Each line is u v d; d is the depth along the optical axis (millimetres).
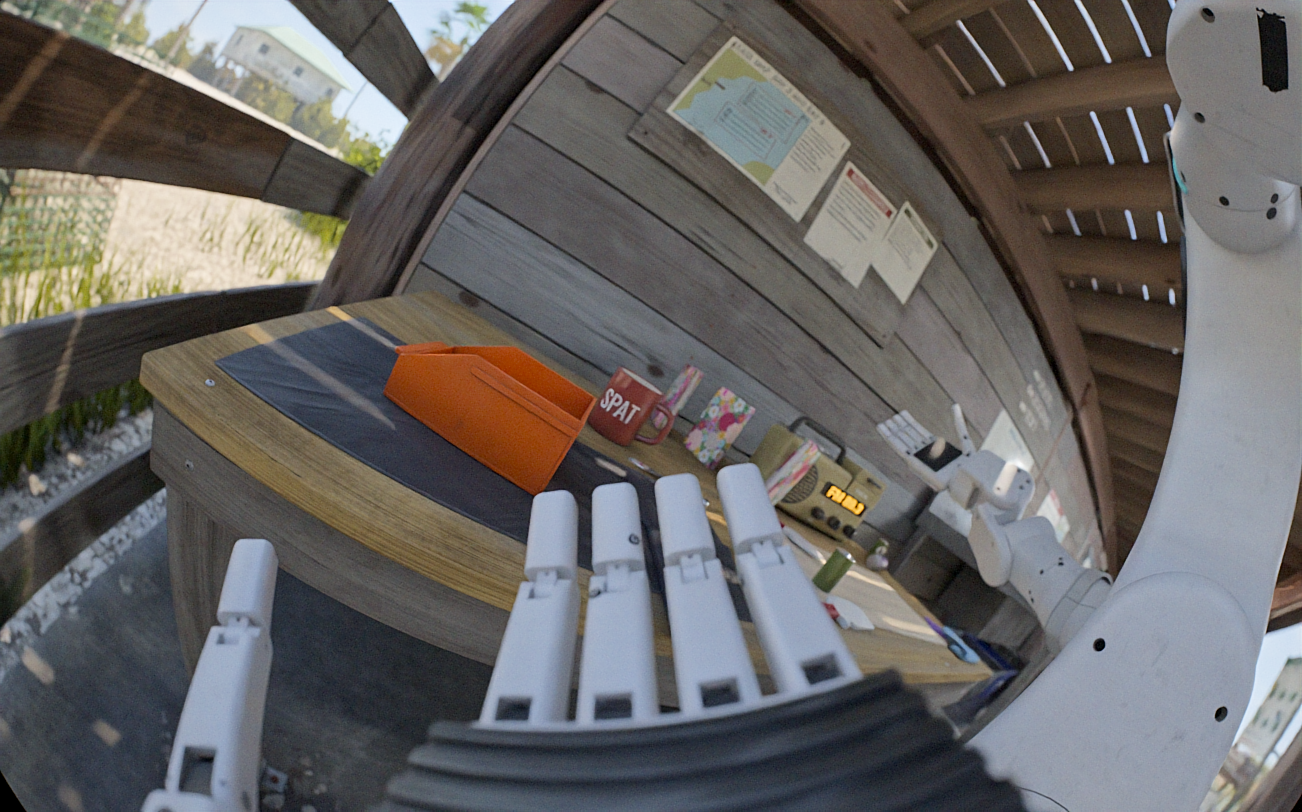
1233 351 90
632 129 813
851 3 787
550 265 868
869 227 1004
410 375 298
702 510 117
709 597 89
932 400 1245
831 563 491
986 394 1327
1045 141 960
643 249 905
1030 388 1417
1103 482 2069
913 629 532
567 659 81
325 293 763
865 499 844
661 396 601
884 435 657
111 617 227
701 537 108
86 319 192
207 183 337
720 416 842
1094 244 1085
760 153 888
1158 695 57
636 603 90
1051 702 103
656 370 988
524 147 783
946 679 432
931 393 1236
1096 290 1309
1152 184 607
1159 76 338
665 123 823
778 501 815
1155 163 591
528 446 313
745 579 96
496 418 308
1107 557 3024
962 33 838
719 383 1035
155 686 227
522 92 749
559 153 821
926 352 1183
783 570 93
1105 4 355
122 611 257
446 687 720
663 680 280
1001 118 886
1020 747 101
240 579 66
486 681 806
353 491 190
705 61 796
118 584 281
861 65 1102
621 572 104
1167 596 78
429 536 204
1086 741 75
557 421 309
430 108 730
